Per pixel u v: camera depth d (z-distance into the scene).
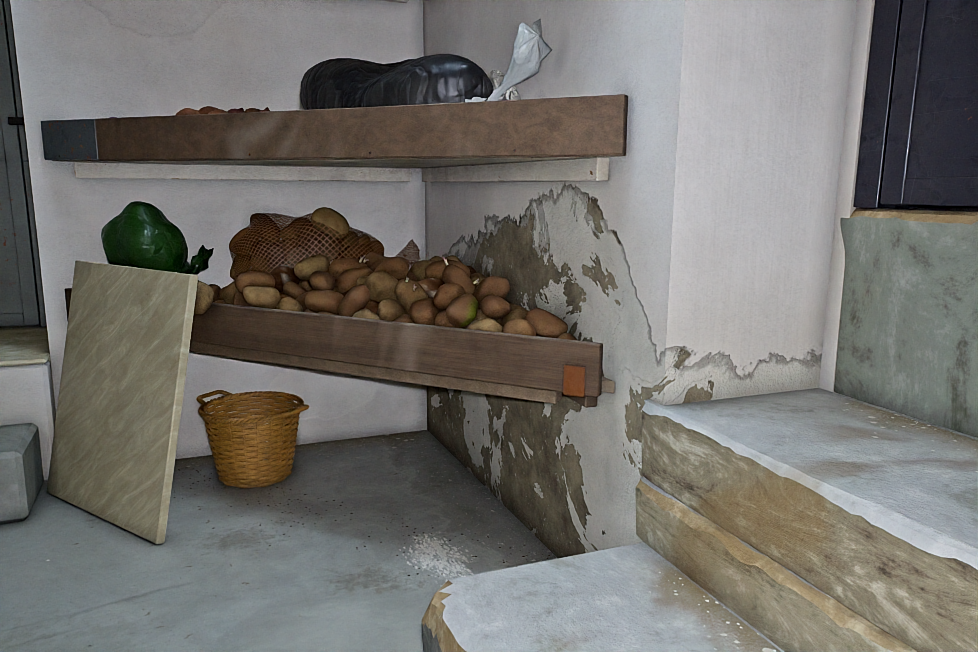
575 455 1.517
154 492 1.683
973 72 1.062
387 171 2.243
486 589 1.110
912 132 1.151
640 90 1.228
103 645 1.316
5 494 1.761
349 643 1.320
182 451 2.197
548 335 1.473
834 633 0.890
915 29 1.133
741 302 1.246
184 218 2.089
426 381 1.557
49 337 2.021
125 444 1.760
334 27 2.144
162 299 1.711
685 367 1.228
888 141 1.185
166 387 1.682
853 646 0.866
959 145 1.085
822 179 1.262
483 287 1.551
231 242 2.036
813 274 1.291
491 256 1.859
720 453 1.076
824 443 1.051
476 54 1.866
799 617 0.940
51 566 1.584
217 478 2.051
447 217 2.144
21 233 2.331
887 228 1.191
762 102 1.191
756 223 1.229
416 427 2.450
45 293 2.000
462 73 1.451
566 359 1.362
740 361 1.267
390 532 1.737
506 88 1.474
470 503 1.897
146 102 2.007
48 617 1.401
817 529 0.919
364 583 1.516
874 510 0.849
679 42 1.128
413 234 2.333
